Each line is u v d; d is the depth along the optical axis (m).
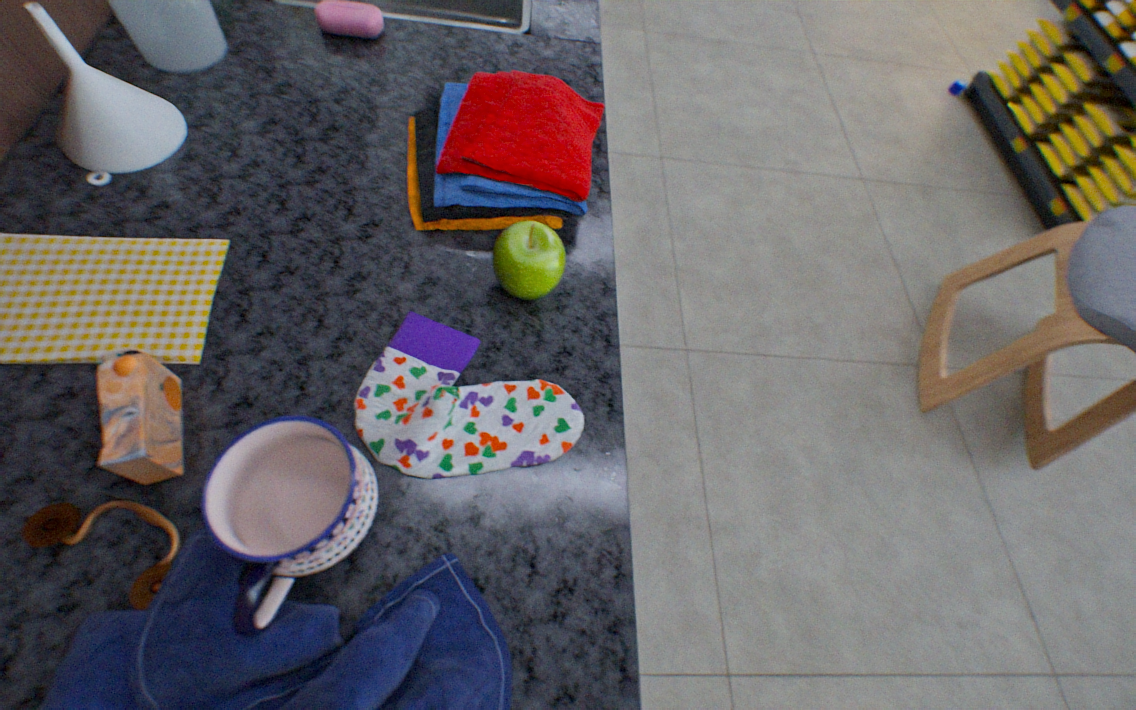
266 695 0.339
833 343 1.703
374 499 0.389
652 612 1.248
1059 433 1.470
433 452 0.443
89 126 0.530
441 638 0.383
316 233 0.550
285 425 0.361
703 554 1.328
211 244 0.522
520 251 0.485
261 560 0.314
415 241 0.561
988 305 1.872
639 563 1.298
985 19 2.937
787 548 1.362
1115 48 1.886
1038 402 1.612
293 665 0.332
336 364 0.481
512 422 0.467
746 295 1.755
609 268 0.576
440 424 0.436
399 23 0.744
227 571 0.356
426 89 0.682
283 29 0.705
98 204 0.533
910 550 1.400
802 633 1.267
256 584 0.315
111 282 0.490
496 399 0.476
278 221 0.551
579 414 0.479
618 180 1.946
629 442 1.449
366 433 0.446
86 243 0.507
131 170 0.558
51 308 0.471
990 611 1.348
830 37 2.633
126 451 0.369
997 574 1.398
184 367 0.462
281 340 0.486
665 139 2.093
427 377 0.478
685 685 1.183
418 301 0.525
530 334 0.523
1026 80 2.200
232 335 0.483
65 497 0.401
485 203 0.550
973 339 1.786
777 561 1.342
